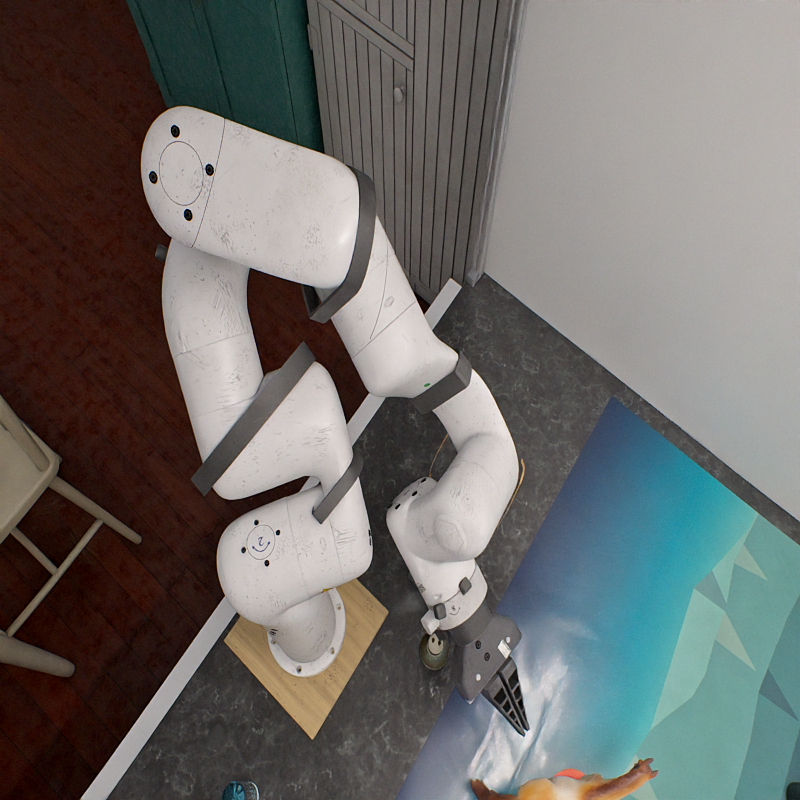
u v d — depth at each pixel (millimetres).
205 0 1723
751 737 847
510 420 1003
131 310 2075
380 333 526
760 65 622
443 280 1944
